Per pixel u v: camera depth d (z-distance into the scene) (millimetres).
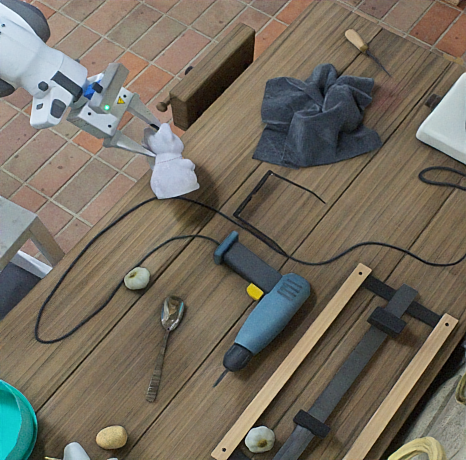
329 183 1368
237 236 1257
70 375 1215
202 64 1487
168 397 1194
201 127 1419
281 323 1196
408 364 1220
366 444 1144
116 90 1066
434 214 1341
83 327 1244
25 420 1094
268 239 1286
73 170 2364
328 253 1306
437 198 1355
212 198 1352
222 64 1493
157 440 1164
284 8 2661
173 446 1160
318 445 1162
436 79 1473
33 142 2409
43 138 2416
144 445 1161
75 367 1215
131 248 1308
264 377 1209
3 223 1443
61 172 2361
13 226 1440
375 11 2657
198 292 1273
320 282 1282
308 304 1264
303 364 1218
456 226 1330
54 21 2630
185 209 1342
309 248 1310
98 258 1299
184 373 1211
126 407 1187
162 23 2628
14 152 2393
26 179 2349
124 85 2511
